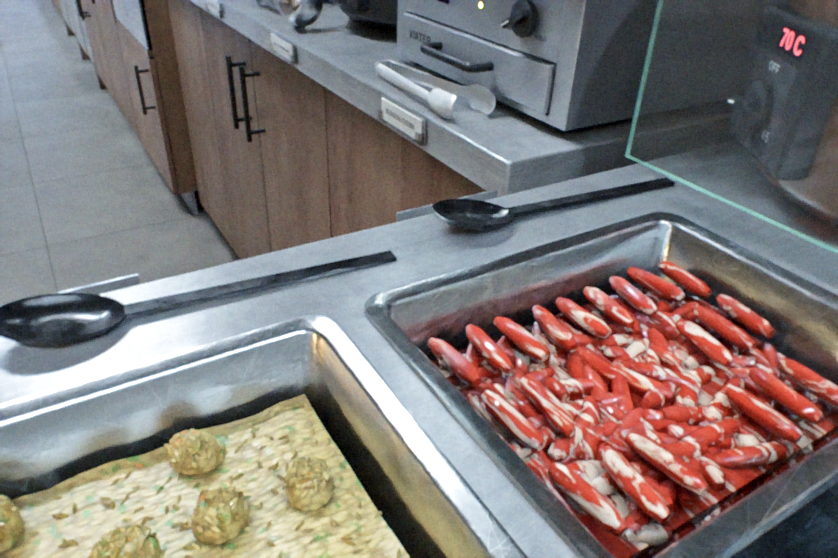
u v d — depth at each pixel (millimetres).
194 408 409
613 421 418
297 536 341
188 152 2369
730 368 476
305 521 349
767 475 406
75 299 437
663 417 425
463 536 309
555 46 728
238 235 1969
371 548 340
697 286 535
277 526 347
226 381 414
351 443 412
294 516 352
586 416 420
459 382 454
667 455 374
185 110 2180
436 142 809
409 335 480
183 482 370
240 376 418
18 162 2869
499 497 323
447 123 797
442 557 331
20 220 2417
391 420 362
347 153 1105
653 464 378
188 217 2484
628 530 353
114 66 2975
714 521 312
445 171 846
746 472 398
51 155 2948
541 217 588
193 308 450
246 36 1353
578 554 294
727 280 547
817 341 491
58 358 400
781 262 534
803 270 524
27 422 358
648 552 358
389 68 972
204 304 454
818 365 493
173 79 2222
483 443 348
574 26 696
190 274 487
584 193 621
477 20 837
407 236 549
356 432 402
